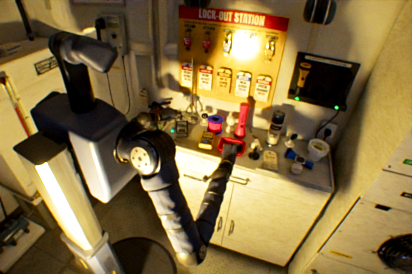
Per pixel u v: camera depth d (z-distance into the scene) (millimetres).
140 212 1948
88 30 1449
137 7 1247
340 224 976
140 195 2091
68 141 590
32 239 1641
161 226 1851
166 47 1297
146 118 1092
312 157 1192
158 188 593
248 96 1309
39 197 1578
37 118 622
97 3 1305
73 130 558
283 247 1415
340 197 1038
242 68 1229
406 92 693
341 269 1122
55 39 520
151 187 597
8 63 1175
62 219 673
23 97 1303
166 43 1303
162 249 1435
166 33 1270
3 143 1248
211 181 874
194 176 1323
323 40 1014
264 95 1249
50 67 1429
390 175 738
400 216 818
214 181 861
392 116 745
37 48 1312
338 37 982
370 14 888
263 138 1342
